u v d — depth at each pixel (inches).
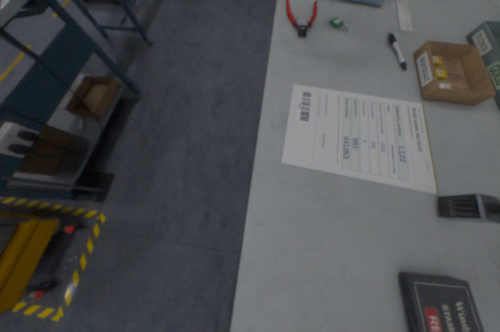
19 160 27.33
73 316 33.52
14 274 29.18
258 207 9.91
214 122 48.87
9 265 28.40
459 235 9.17
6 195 26.41
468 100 11.71
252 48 59.45
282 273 8.72
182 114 50.10
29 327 33.05
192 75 55.49
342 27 15.37
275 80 13.32
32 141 27.55
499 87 12.00
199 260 36.52
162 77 55.45
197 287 34.79
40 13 28.95
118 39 62.57
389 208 9.74
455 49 13.04
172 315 33.24
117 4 69.80
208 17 66.04
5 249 29.49
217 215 39.73
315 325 7.95
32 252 31.24
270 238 9.31
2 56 60.64
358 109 12.16
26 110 27.36
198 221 39.35
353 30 15.19
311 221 9.58
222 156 45.04
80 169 37.67
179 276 35.55
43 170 35.61
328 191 10.16
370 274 8.62
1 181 25.69
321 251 9.04
